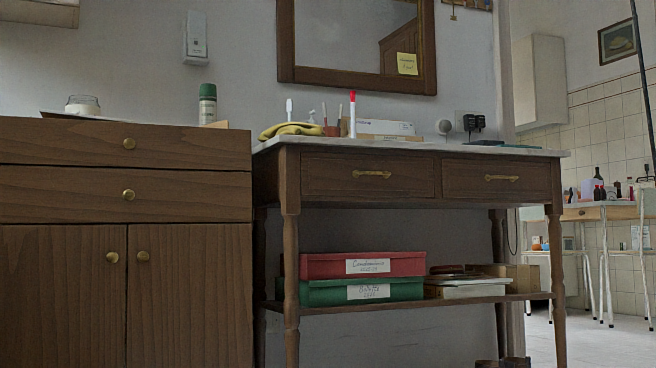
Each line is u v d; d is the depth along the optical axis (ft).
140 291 4.702
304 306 5.288
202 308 4.876
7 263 4.363
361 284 5.412
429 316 6.823
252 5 6.347
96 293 4.576
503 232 7.304
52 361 4.415
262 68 6.322
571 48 15.784
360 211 6.610
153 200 4.807
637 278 13.795
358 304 5.384
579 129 15.448
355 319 6.462
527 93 15.622
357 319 6.471
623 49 14.291
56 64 5.537
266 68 6.340
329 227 6.447
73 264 4.533
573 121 15.640
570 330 11.751
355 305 5.316
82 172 4.620
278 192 5.285
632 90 14.028
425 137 7.033
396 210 6.788
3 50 5.375
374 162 5.467
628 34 14.173
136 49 5.833
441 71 7.213
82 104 5.229
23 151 4.474
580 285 15.303
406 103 6.976
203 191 4.970
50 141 4.553
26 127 4.498
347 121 6.446
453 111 7.225
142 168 5.209
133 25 5.843
